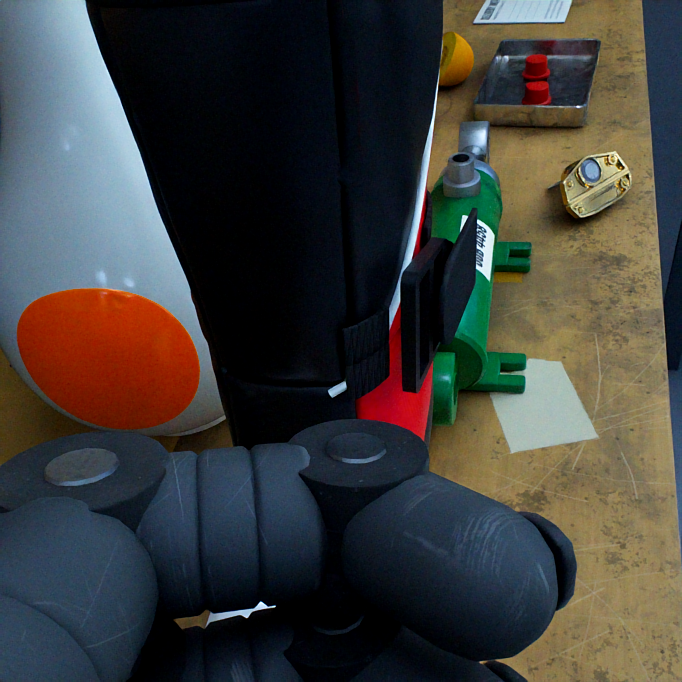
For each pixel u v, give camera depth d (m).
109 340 0.321
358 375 0.167
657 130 1.179
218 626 0.101
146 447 0.096
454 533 0.081
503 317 0.464
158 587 0.086
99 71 0.299
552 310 0.462
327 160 0.133
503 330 0.455
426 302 0.175
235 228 0.142
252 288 0.152
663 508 0.349
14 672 0.061
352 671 0.092
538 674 0.301
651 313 0.448
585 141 0.610
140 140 0.142
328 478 0.090
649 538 0.339
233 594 0.088
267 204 0.137
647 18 1.065
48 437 0.442
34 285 0.317
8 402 0.471
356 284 0.155
